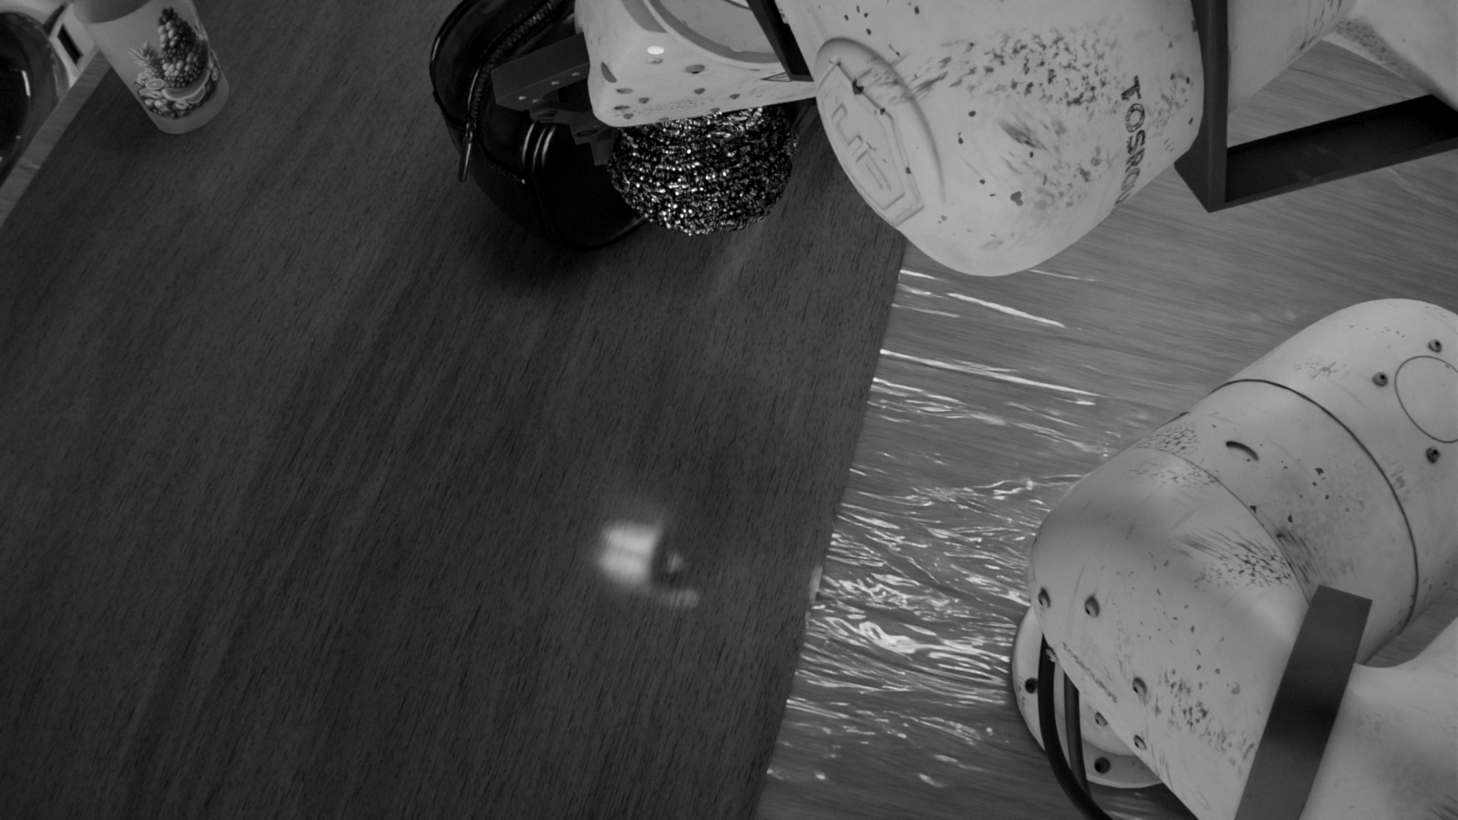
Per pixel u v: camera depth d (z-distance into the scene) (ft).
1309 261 2.189
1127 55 0.559
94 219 2.335
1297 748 0.684
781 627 1.848
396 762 1.748
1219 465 0.879
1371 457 0.856
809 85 1.265
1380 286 2.155
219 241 2.283
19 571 1.918
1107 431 2.012
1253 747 0.742
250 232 2.291
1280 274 2.174
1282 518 0.834
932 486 1.971
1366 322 0.967
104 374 2.129
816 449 2.005
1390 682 0.699
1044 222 0.599
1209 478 0.871
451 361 2.116
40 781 1.717
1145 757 0.916
